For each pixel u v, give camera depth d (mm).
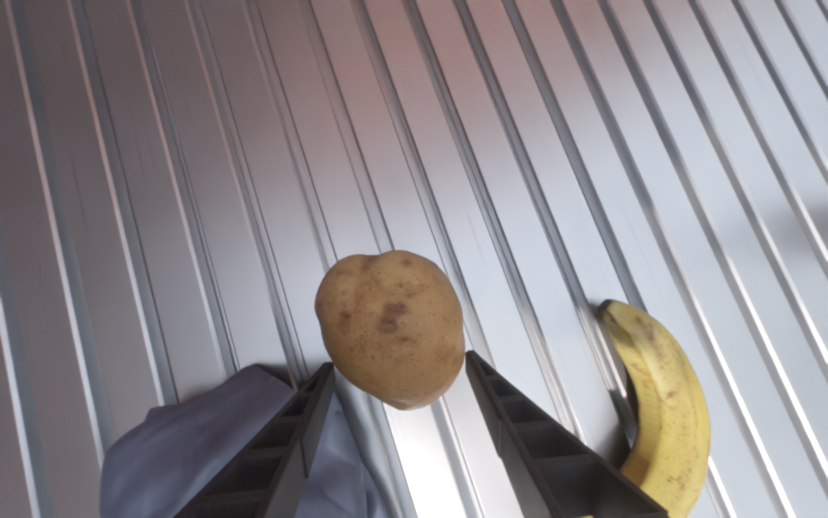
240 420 135
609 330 184
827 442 195
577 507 87
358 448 176
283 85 204
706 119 226
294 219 192
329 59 210
